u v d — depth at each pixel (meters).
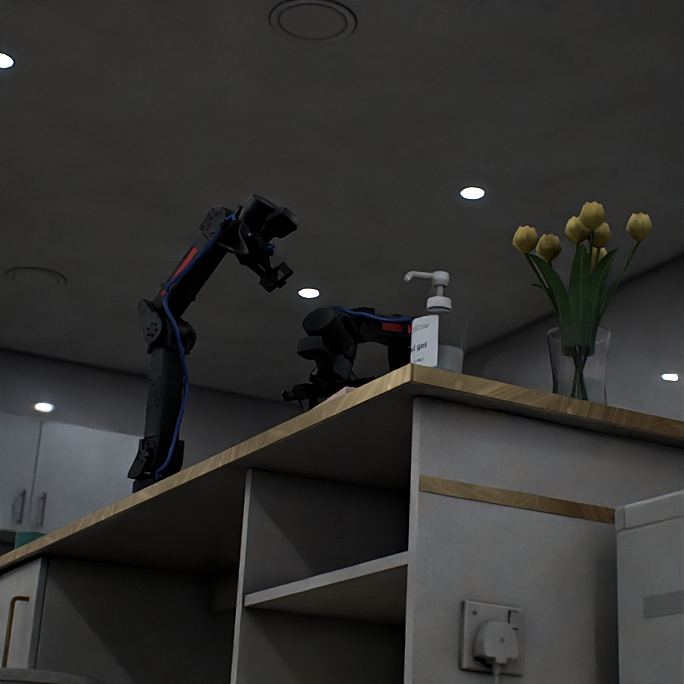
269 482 2.264
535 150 4.798
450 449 1.855
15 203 5.382
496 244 5.549
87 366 7.177
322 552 2.272
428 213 5.307
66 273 6.029
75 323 6.611
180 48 4.279
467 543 1.824
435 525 1.810
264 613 2.194
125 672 3.037
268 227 2.685
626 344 5.747
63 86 4.526
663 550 1.787
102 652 3.026
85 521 2.761
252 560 2.211
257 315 6.408
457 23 4.085
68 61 4.379
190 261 2.812
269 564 2.223
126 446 6.834
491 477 1.872
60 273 6.032
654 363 5.572
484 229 5.421
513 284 5.930
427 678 1.740
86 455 6.726
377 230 5.473
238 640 2.162
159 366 2.782
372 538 2.323
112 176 5.126
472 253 5.642
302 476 2.293
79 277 6.066
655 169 4.891
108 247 5.744
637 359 5.667
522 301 6.107
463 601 1.791
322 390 2.503
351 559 2.293
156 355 2.799
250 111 4.628
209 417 7.415
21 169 5.104
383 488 2.346
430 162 4.914
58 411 7.035
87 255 5.832
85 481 6.686
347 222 5.415
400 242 5.571
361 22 4.101
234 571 3.102
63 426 6.714
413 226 5.423
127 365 7.165
